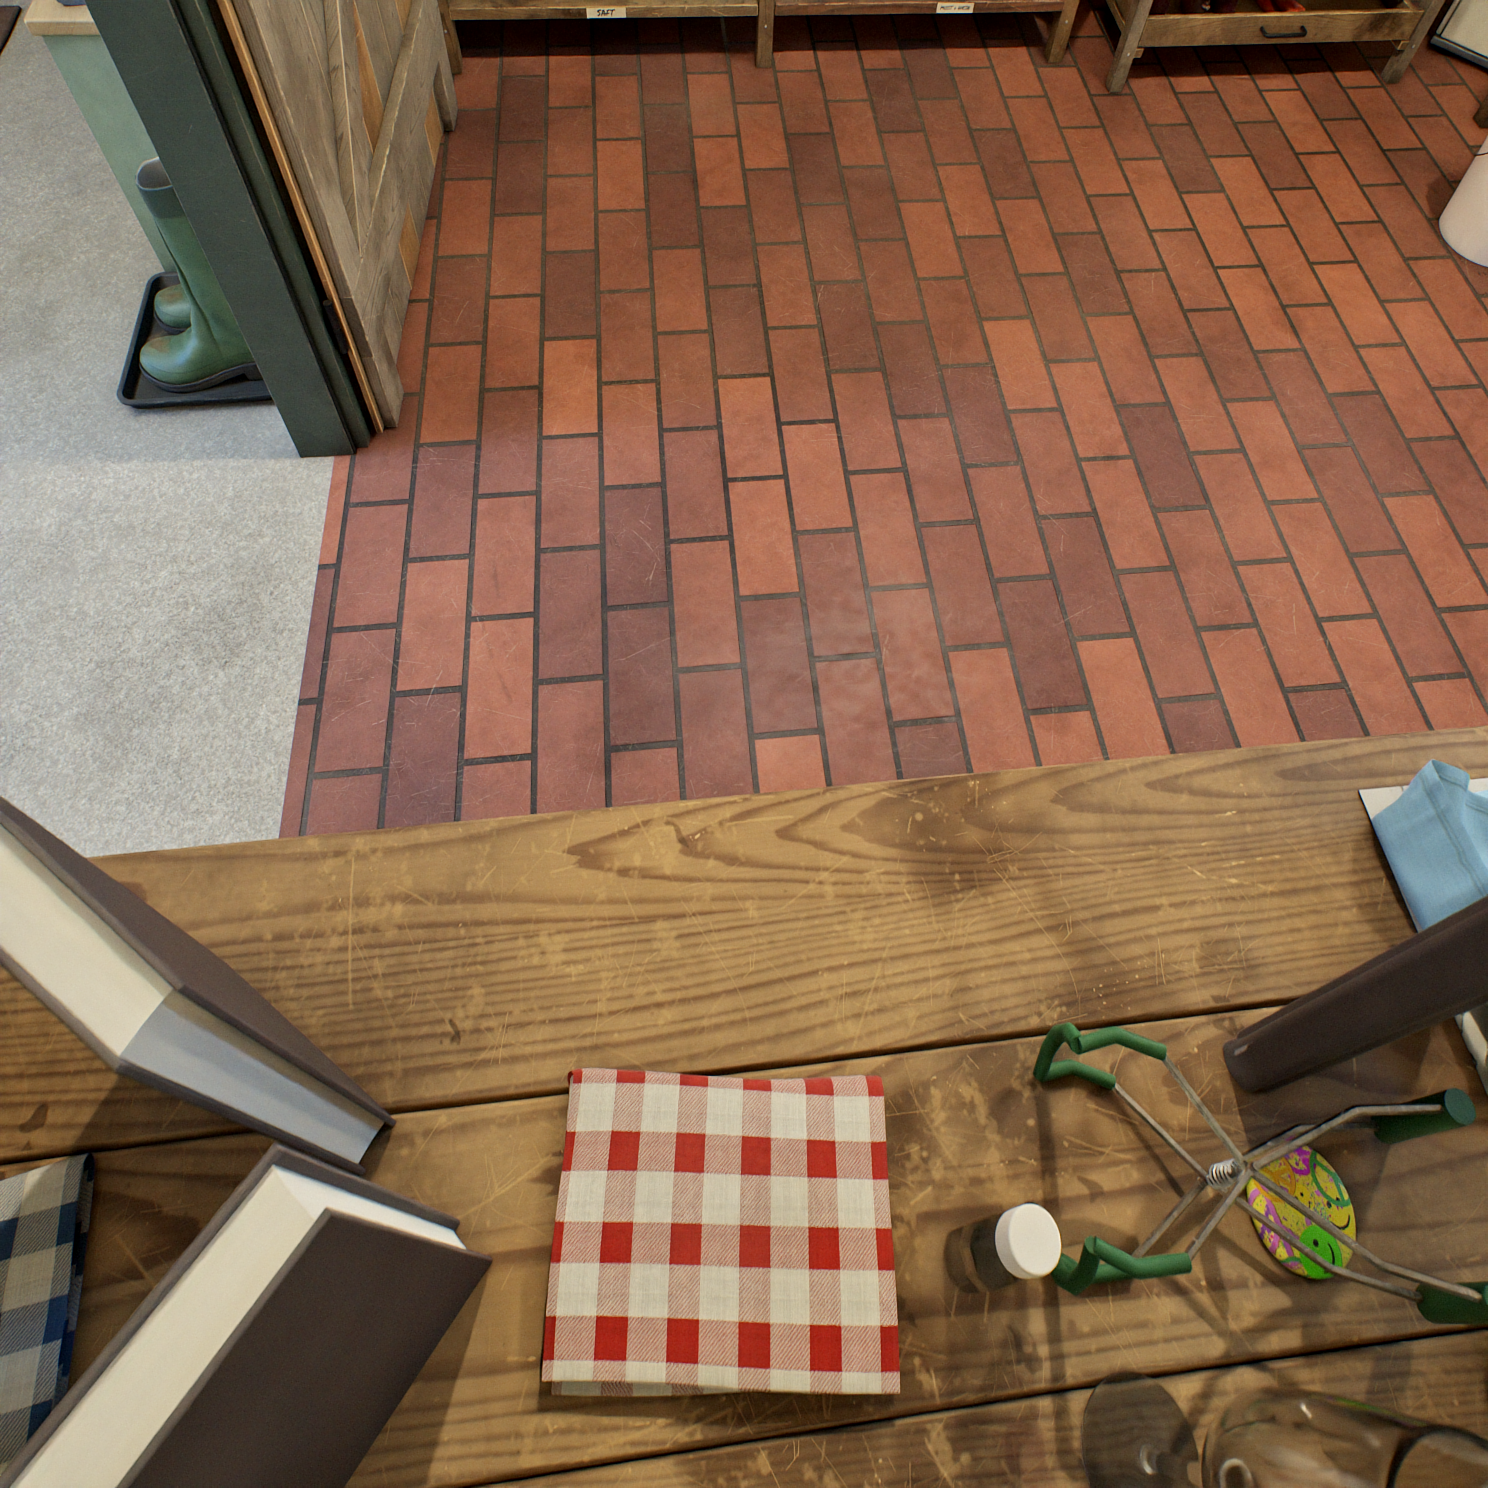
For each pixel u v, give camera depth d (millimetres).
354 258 1599
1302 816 575
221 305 1737
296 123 1371
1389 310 2140
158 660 1578
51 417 1808
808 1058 498
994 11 2418
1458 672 1695
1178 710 1630
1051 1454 424
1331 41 2457
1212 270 2176
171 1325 244
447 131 2277
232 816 1460
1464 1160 490
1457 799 549
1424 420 1984
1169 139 2405
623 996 507
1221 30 2399
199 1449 253
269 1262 251
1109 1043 440
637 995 507
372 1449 413
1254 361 2042
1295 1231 463
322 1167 290
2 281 1969
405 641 1618
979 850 555
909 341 2017
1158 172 2339
